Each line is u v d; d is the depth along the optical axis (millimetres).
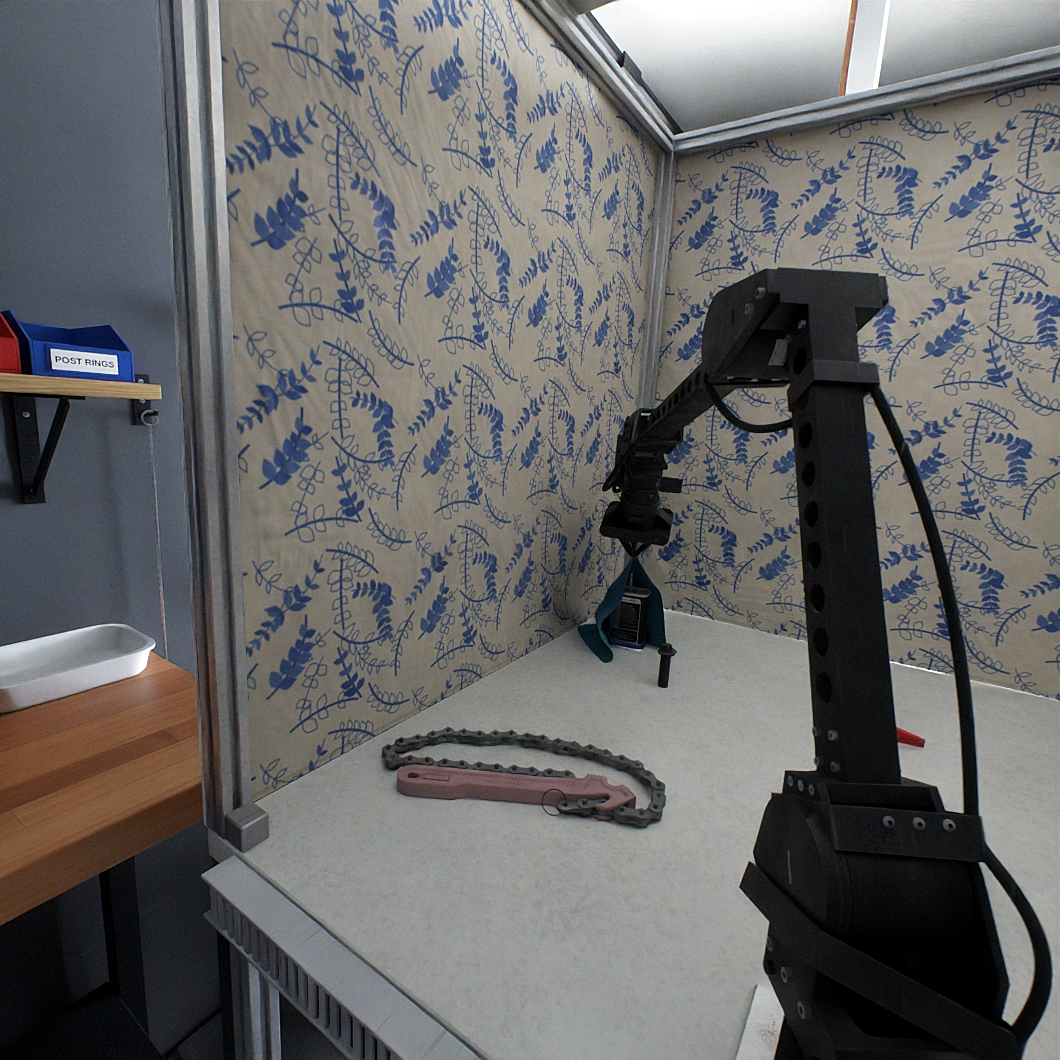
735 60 2381
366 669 696
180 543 1010
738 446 1164
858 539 348
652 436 826
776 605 1162
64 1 781
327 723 658
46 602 863
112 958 954
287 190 527
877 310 388
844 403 368
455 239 715
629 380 1193
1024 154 876
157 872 1063
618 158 1021
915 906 287
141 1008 994
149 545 969
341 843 542
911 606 1032
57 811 529
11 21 742
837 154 1009
